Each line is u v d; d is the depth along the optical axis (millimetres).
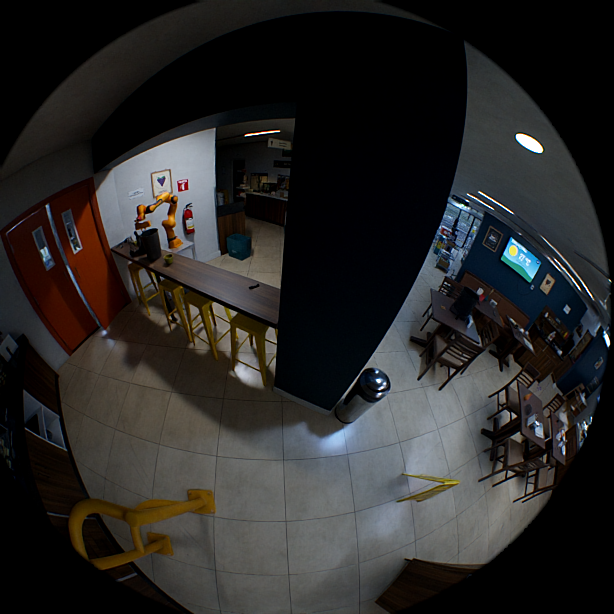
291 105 490
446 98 211
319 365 1299
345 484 1218
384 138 428
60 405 1076
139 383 1707
